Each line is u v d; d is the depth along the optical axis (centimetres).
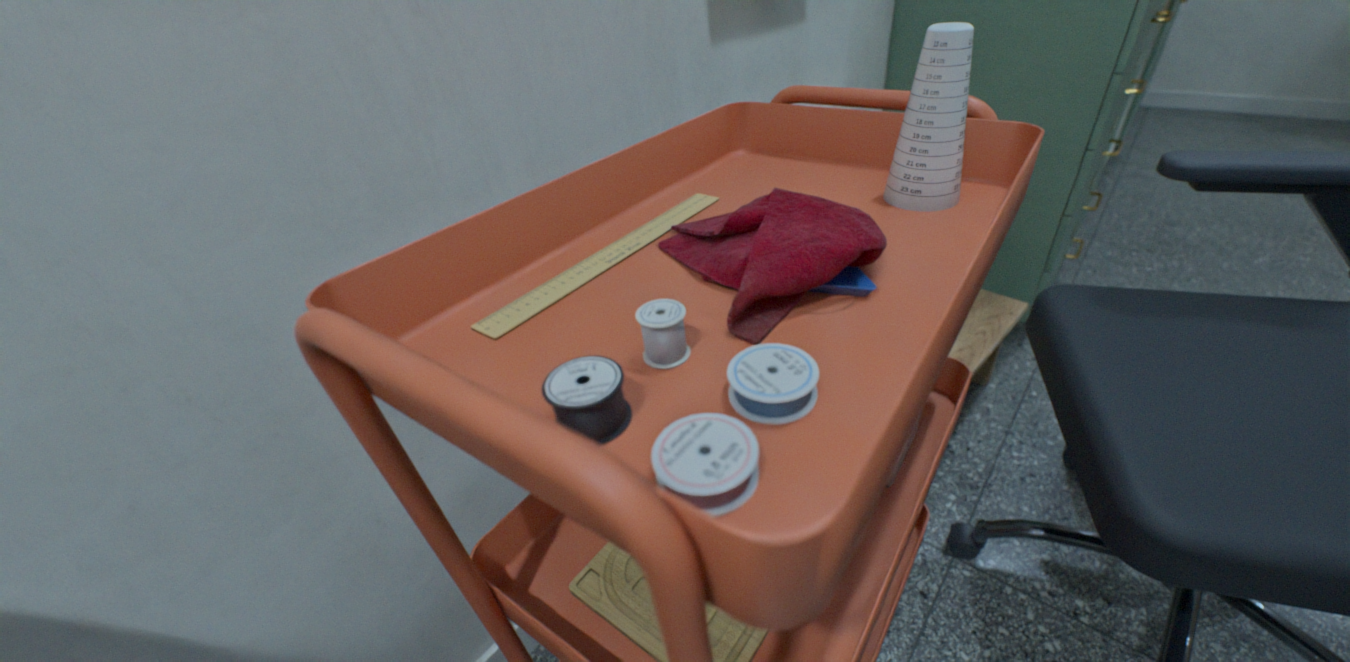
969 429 128.5
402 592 69.1
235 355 46.8
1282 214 206.2
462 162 57.2
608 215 56.7
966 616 93.6
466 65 54.3
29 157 34.7
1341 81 283.3
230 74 40.8
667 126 79.9
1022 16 113.2
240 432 49.0
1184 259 184.5
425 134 53.3
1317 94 290.6
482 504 75.1
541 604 55.7
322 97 45.8
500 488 76.8
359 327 27.2
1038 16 111.6
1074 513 108.5
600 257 50.0
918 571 100.8
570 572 58.4
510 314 42.9
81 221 37.3
